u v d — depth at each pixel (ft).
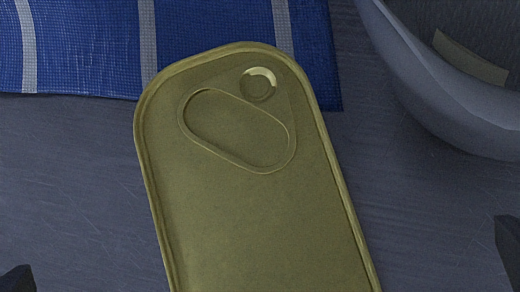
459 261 0.908
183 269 0.762
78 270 1.069
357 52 1.042
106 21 1.117
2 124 1.194
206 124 0.807
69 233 1.093
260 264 0.738
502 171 0.926
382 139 0.991
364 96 1.018
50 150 1.150
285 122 0.773
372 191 0.972
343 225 0.724
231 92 0.804
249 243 0.749
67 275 1.072
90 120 1.145
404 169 0.968
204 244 0.764
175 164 0.804
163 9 1.115
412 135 0.979
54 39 1.154
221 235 0.761
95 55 1.135
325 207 0.736
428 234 0.931
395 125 0.991
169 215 0.786
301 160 0.760
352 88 1.028
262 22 1.100
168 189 0.797
